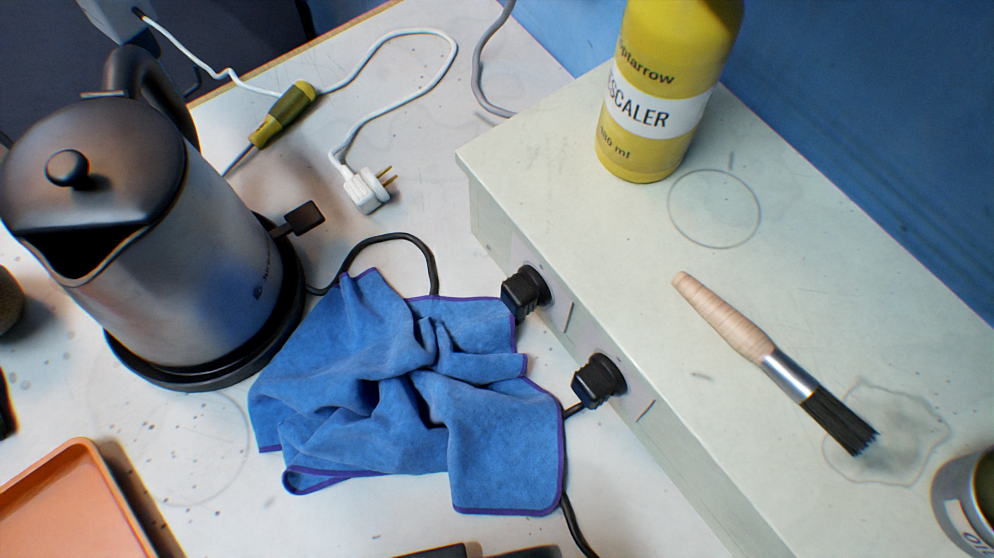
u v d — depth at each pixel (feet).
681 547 1.683
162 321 1.554
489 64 2.365
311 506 1.735
